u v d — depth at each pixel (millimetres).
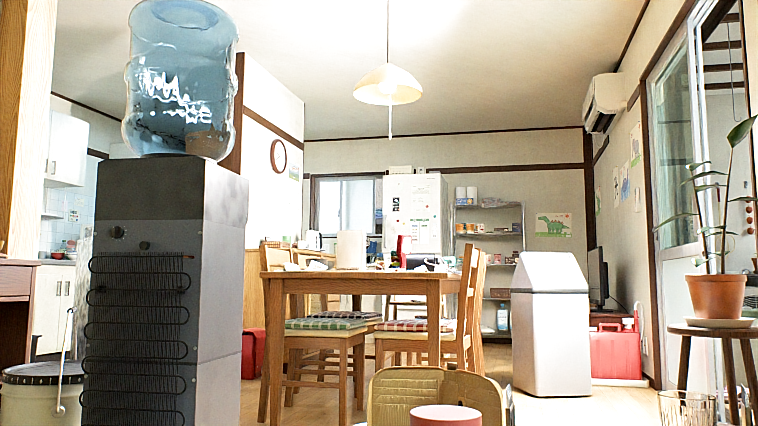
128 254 1321
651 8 3574
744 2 2146
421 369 831
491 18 3912
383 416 822
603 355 3867
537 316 3426
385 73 3235
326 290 2622
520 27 4046
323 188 7330
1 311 1972
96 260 1332
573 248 6413
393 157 7018
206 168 1321
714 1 2768
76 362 1842
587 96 4920
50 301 4669
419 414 590
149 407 1269
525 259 3597
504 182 6674
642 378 3968
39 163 2233
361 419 2834
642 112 3882
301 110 5695
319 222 7287
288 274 2609
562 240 6450
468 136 6836
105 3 3739
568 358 3422
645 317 3942
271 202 4947
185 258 1298
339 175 7189
